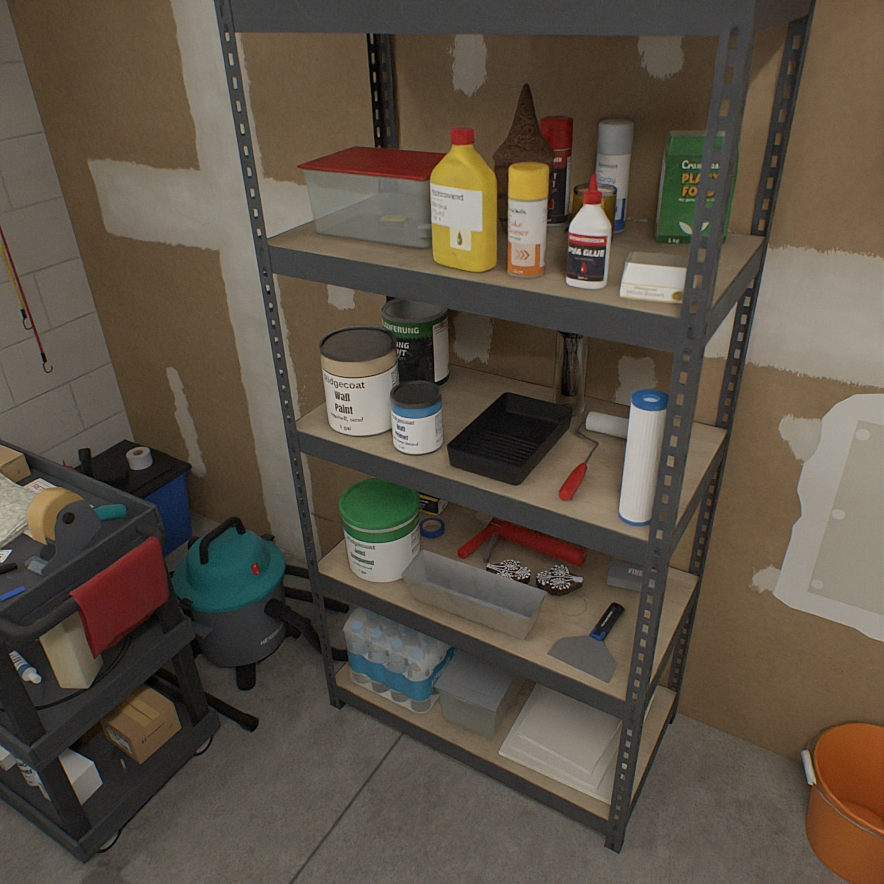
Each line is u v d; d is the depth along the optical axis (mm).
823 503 1629
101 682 1715
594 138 1520
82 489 1775
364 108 1762
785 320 1493
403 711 2068
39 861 1846
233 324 2368
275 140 1942
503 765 1918
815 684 1862
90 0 2046
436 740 2009
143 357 2711
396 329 1758
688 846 1827
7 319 2457
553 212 1512
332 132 1840
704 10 916
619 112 1472
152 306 2542
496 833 1870
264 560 2202
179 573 2214
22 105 2330
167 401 2763
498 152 1400
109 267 2565
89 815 1800
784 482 1654
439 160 1446
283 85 1850
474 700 1926
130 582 1507
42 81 2300
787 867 1778
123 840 1885
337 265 1411
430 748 2081
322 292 2106
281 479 2622
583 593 1833
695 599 1873
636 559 1368
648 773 1996
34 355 2567
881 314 1398
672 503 1269
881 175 1297
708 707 2082
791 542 1712
